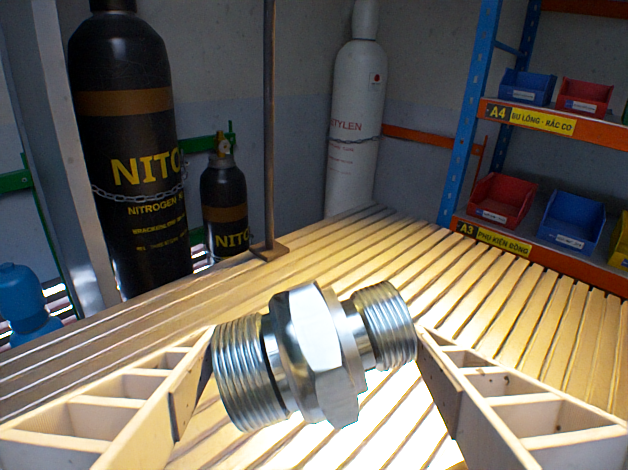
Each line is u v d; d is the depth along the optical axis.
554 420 0.064
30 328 0.747
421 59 1.308
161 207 0.804
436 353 0.087
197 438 0.353
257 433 0.373
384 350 0.092
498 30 1.089
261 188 1.389
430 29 1.242
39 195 0.776
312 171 1.593
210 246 1.132
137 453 0.055
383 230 0.819
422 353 0.096
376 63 1.242
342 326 0.089
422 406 0.401
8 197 0.747
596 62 0.931
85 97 0.645
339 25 1.372
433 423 0.381
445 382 0.078
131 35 0.625
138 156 0.722
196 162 1.121
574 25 0.934
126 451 0.052
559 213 0.924
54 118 0.419
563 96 0.675
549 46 1.005
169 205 0.822
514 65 1.098
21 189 0.764
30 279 0.727
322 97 1.460
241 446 0.347
